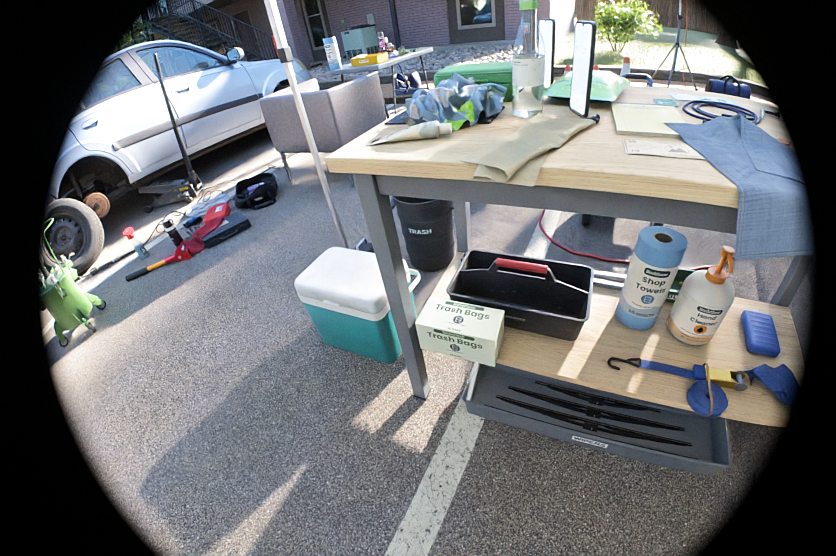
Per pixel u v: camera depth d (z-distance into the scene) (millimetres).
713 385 733
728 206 389
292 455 1051
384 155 582
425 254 1615
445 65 5568
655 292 828
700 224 455
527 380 1159
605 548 749
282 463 1033
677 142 492
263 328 1530
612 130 555
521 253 1719
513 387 1140
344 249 1330
